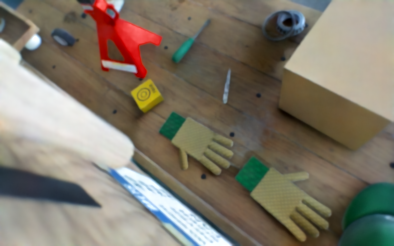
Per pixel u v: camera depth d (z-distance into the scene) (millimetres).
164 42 880
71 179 199
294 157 643
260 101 720
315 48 517
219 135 702
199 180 677
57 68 955
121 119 804
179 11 918
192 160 702
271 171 633
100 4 678
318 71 498
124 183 303
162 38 889
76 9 1058
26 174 152
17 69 103
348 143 603
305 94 550
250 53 785
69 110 128
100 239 142
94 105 850
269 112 702
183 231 282
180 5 928
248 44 798
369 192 559
